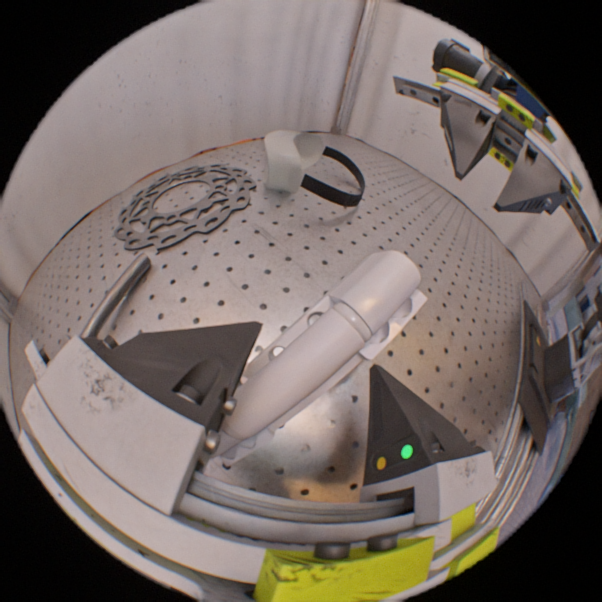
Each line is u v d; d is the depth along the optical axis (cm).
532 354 13.6
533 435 8.0
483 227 36.1
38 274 12.7
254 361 9.9
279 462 10.6
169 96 16.4
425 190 36.8
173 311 15.0
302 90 33.8
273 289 17.4
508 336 18.7
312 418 12.5
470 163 5.6
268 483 9.7
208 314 15.4
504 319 20.2
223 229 20.5
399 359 15.5
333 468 11.0
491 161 25.7
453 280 21.7
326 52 22.9
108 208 21.8
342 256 20.4
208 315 15.4
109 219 20.3
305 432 12.0
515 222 28.7
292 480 10.0
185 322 14.8
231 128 33.1
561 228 13.7
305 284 18.0
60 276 14.0
